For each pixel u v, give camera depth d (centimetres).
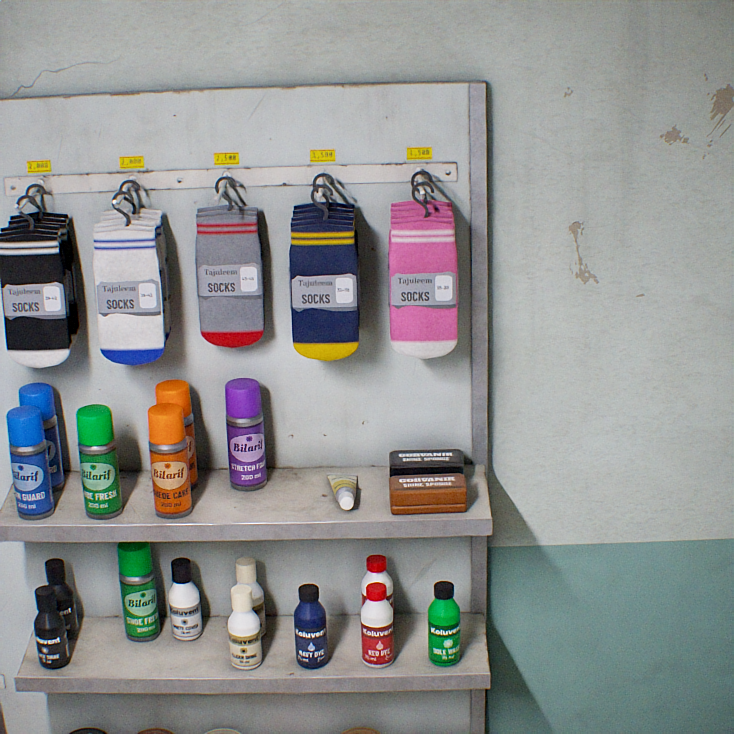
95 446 218.4
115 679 228.8
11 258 212.7
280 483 231.5
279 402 232.3
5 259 212.8
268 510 223.8
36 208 221.6
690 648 250.1
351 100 215.4
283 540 240.9
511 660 251.1
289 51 215.1
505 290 227.8
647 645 249.9
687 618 248.0
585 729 256.1
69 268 220.0
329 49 215.0
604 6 212.0
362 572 242.8
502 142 219.6
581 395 233.7
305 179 219.4
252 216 216.9
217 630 242.1
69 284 220.9
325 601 244.8
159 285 214.7
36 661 234.5
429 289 214.0
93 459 218.6
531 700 254.0
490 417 235.2
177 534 219.5
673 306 228.3
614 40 213.8
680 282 226.9
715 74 215.3
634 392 233.4
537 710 254.7
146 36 214.5
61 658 231.9
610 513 241.0
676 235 224.2
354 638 239.1
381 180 219.3
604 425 235.5
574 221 223.7
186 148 218.2
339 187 220.1
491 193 222.4
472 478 231.1
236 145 218.0
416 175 215.3
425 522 218.3
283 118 216.5
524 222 223.9
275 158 218.6
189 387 226.4
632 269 226.3
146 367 230.5
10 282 214.2
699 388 233.1
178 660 234.5
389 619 228.7
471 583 243.3
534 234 224.5
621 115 217.8
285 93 215.1
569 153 220.0
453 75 216.1
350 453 235.3
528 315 229.1
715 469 238.0
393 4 212.5
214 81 216.8
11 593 245.3
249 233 217.4
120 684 229.1
